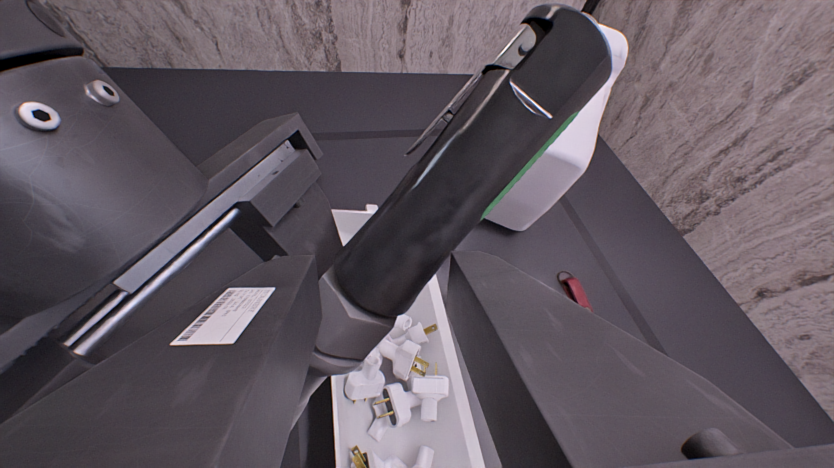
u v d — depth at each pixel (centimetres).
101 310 8.3
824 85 37.3
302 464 28.5
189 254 9.3
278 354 5.8
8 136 5.0
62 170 5.6
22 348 6.2
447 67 69.2
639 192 59.7
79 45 6.5
